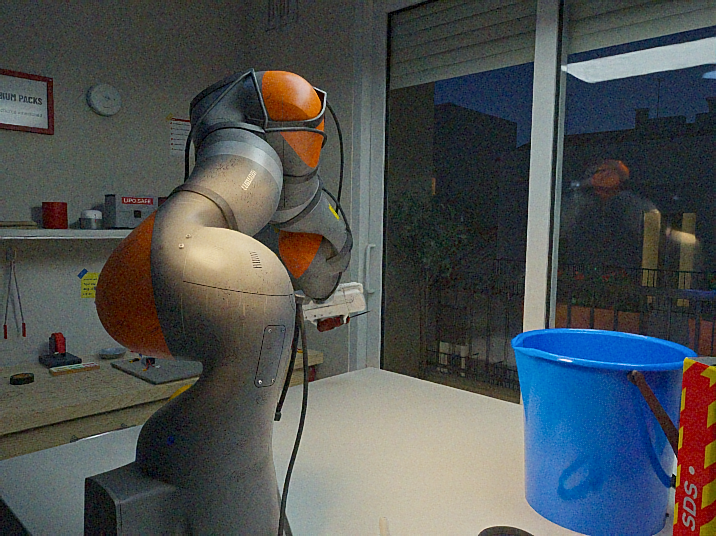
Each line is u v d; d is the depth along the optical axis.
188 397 0.677
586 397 0.805
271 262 0.686
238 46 2.341
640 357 0.972
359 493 0.943
